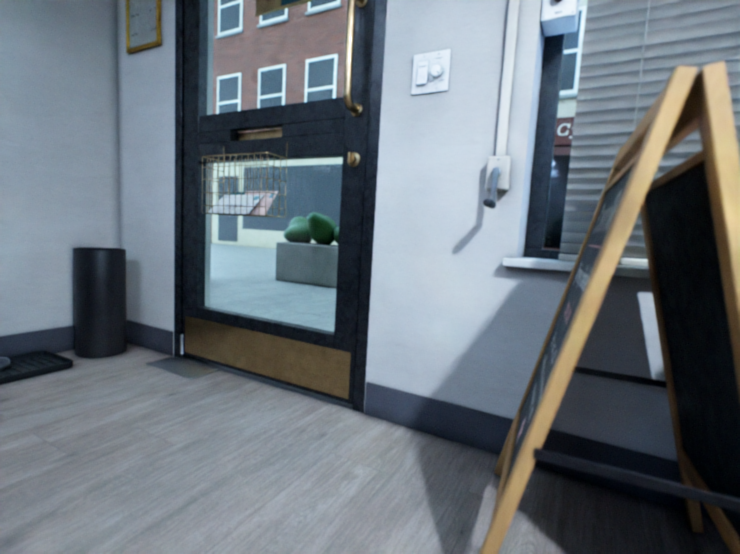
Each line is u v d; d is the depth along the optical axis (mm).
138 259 1935
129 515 836
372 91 1275
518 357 1116
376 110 1273
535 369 992
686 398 789
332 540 800
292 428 1241
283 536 803
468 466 1089
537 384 837
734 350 505
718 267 534
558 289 1055
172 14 1700
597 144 1019
